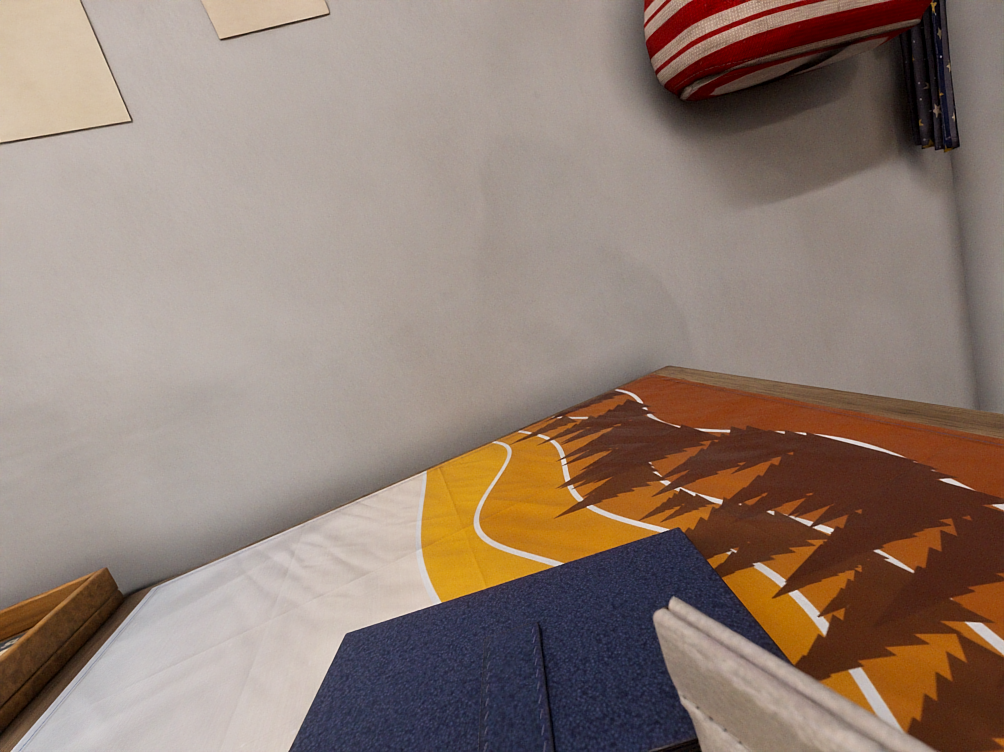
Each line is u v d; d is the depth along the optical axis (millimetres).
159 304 389
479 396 483
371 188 431
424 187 445
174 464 405
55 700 267
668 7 413
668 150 521
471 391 480
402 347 454
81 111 360
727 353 575
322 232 422
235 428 417
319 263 424
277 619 274
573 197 492
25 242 359
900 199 638
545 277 492
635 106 503
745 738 67
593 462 341
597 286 512
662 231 529
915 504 199
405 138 435
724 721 70
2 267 356
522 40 459
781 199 576
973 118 623
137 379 390
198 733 205
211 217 394
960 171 655
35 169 356
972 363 722
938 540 178
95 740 223
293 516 439
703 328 560
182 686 242
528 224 480
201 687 236
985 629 141
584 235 501
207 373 405
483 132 457
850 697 135
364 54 417
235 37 386
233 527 424
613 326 523
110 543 396
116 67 365
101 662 292
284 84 401
